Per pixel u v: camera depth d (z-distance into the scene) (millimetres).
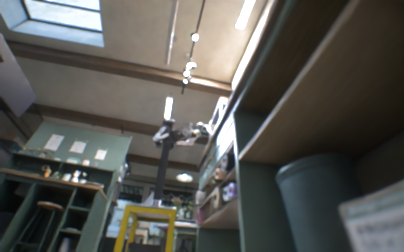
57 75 3360
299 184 500
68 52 2954
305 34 671
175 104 3957
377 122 572
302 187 489
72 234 1931
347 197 424
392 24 330
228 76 3388
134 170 6536
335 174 464
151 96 3790
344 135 631
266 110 1001
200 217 1144
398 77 429
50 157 2571
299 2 584
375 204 253
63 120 4445
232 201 737
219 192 845
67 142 2948
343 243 368
